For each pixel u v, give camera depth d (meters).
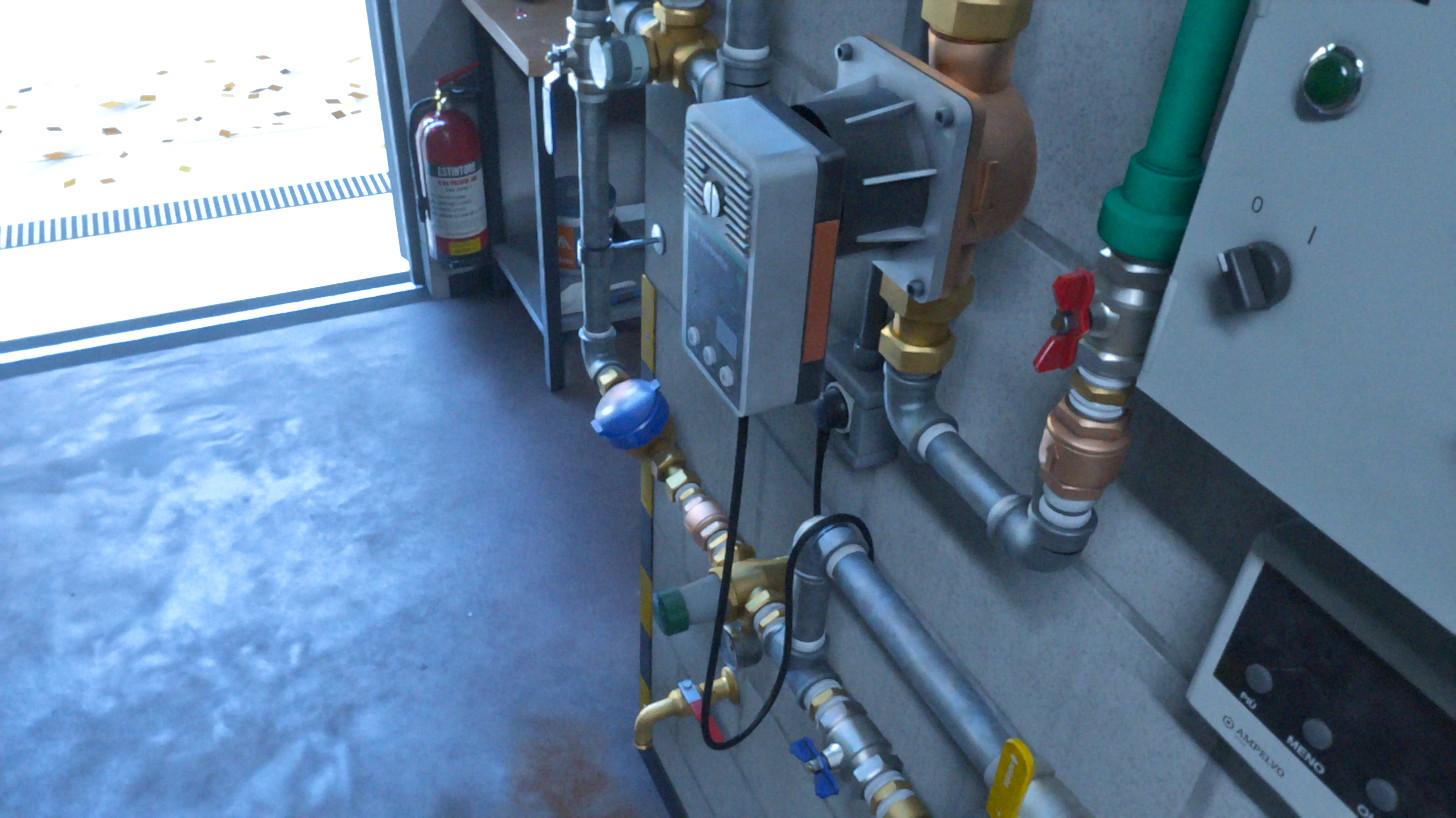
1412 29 0.383
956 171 0.603
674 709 1.482
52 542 2.423
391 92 3.003
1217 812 0.717
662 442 1.304
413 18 2.824
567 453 2.755
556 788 1.997
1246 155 0.455
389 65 2.961
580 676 2.202
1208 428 0.506
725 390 0.675
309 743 2.047
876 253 0.667
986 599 0.906
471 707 2.129
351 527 2.507
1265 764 0.599
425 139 2.866
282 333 3.114
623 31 1.056
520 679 2.189
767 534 1.294
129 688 2.126
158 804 1.934
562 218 2.979
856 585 0.893
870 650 1.118
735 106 0.623
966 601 0.934
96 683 2.132
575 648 2.259
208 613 2.284
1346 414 0.440
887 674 1.096
